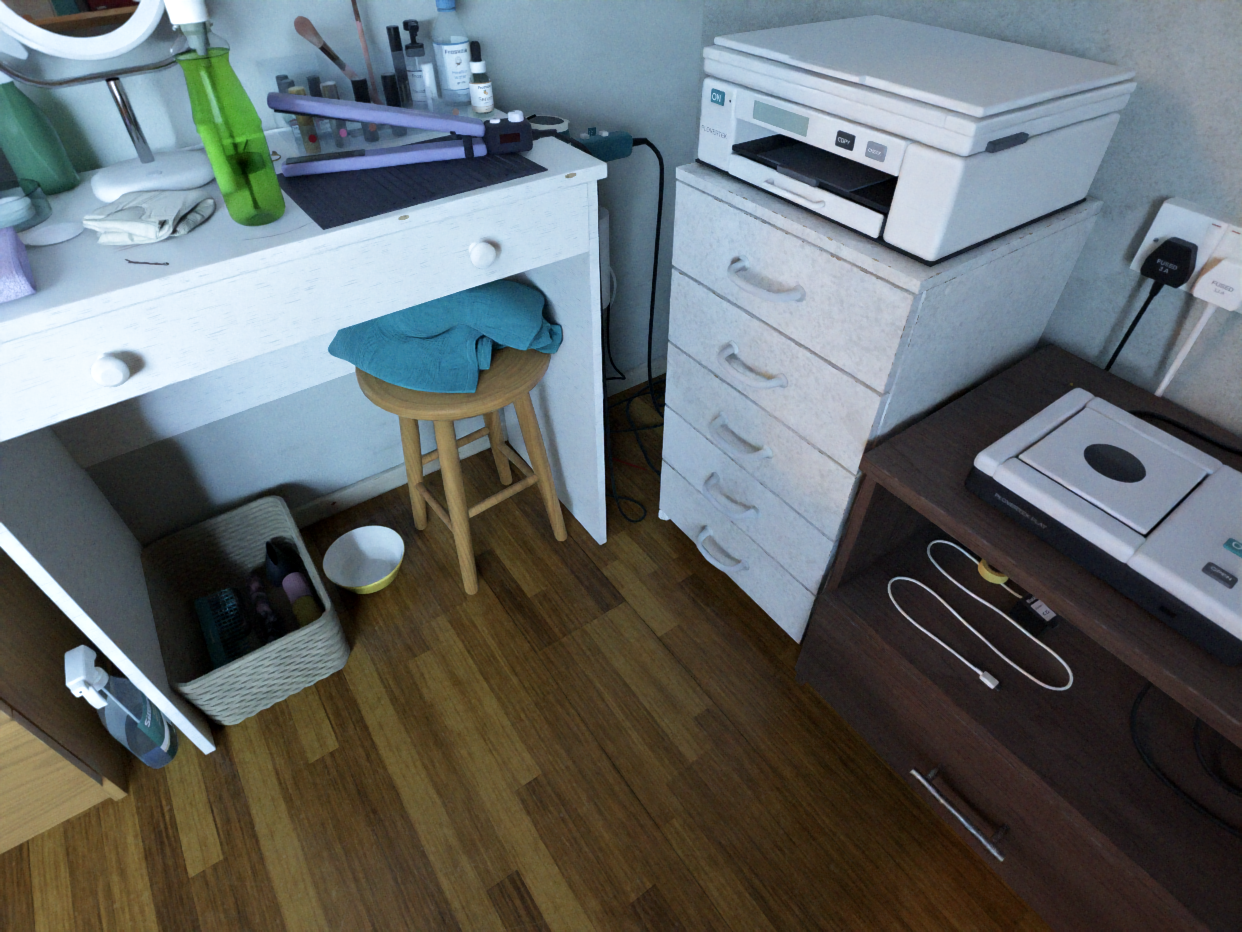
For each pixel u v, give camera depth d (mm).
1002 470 667
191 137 902
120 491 1119
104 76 718
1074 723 778
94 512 987
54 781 862
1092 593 621
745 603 1239
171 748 1006
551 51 1127
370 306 766
